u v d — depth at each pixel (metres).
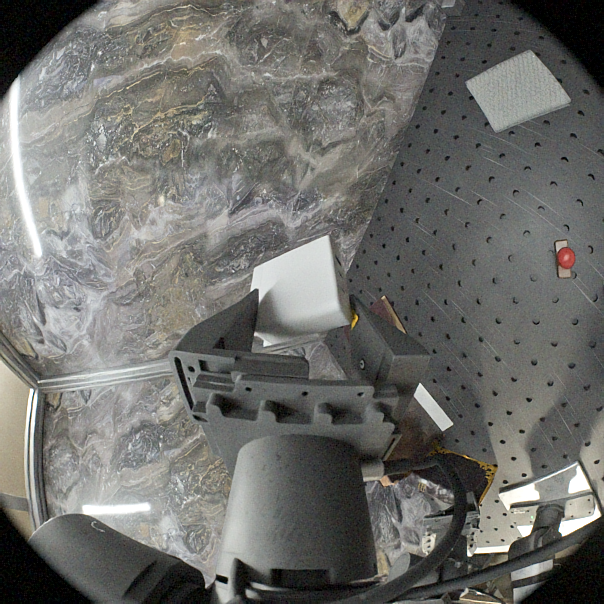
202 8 0.093
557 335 0.202
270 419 0.070
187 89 0.186
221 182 0.320
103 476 0.275
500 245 0.280
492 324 0.312
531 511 0.157
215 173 0.304
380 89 0.287
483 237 0.305
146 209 0.283
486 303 0.319
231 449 0.080
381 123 0.348
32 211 0.152
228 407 0.075
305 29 0.167
